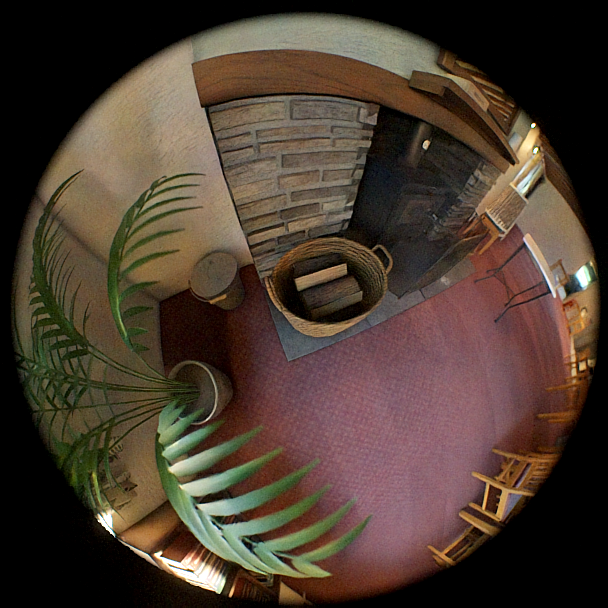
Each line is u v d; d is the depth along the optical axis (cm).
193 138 34.3
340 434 78.2
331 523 9.3
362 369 92.3
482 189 73.7
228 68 10.1
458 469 59.4
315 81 18.4
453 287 117.0
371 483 64.5
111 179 25.8
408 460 69.0
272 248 80.6
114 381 43.7
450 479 56.9
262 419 80.4
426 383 88.2
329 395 86.7
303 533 8.3
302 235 78.7
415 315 105.8
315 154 42.8
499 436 62.7
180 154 37.1
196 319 100.4
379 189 82.1
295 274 86.3
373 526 48.3
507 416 68.9
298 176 48.5
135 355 64.6
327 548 6.8
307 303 73.0
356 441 76.3
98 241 40.4
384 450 73.2
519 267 148.1
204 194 58.4
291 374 90.6
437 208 86.3
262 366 91.7
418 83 13.8
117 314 23.9
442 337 100.0
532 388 73.4
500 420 69.1
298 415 82.1
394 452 72.2
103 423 11.2
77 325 29.9
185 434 72.0
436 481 58.7
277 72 14.5
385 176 72.8
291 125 31.7
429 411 81.0
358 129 35.2
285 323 100.2
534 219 166.1
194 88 16.8
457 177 75.6
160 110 17.5
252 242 69.3
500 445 58.3
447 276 119.5
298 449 74.5
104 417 29.5
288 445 75.3
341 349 96.6
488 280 125.0
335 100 25.7
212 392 63.5
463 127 27.3
